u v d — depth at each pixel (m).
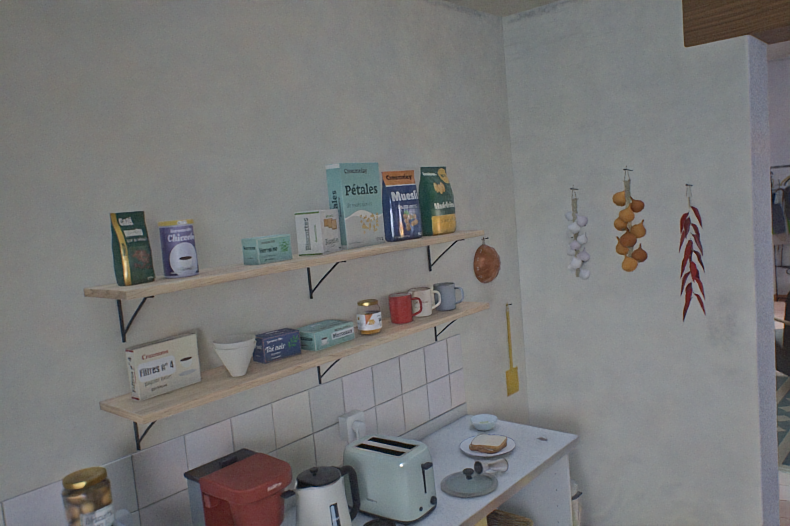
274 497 1.456
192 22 1.756
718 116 2.400
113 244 1.484
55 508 1.485
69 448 1.518
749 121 2.337
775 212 8.365
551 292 2.955
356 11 2.229
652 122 2.559
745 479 2.511
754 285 2.400
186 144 1.744
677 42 2.458
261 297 1.932
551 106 2.831
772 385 2.610
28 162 1.450
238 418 1.859
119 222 1.491
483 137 2.819
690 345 2.579
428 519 1.859
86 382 1.547
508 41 2.925
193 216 1.760
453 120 2.654
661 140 2.545
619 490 2.867
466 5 2.695
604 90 2.667
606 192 2.721
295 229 2.029
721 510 2.588
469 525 1.846
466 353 2.729
